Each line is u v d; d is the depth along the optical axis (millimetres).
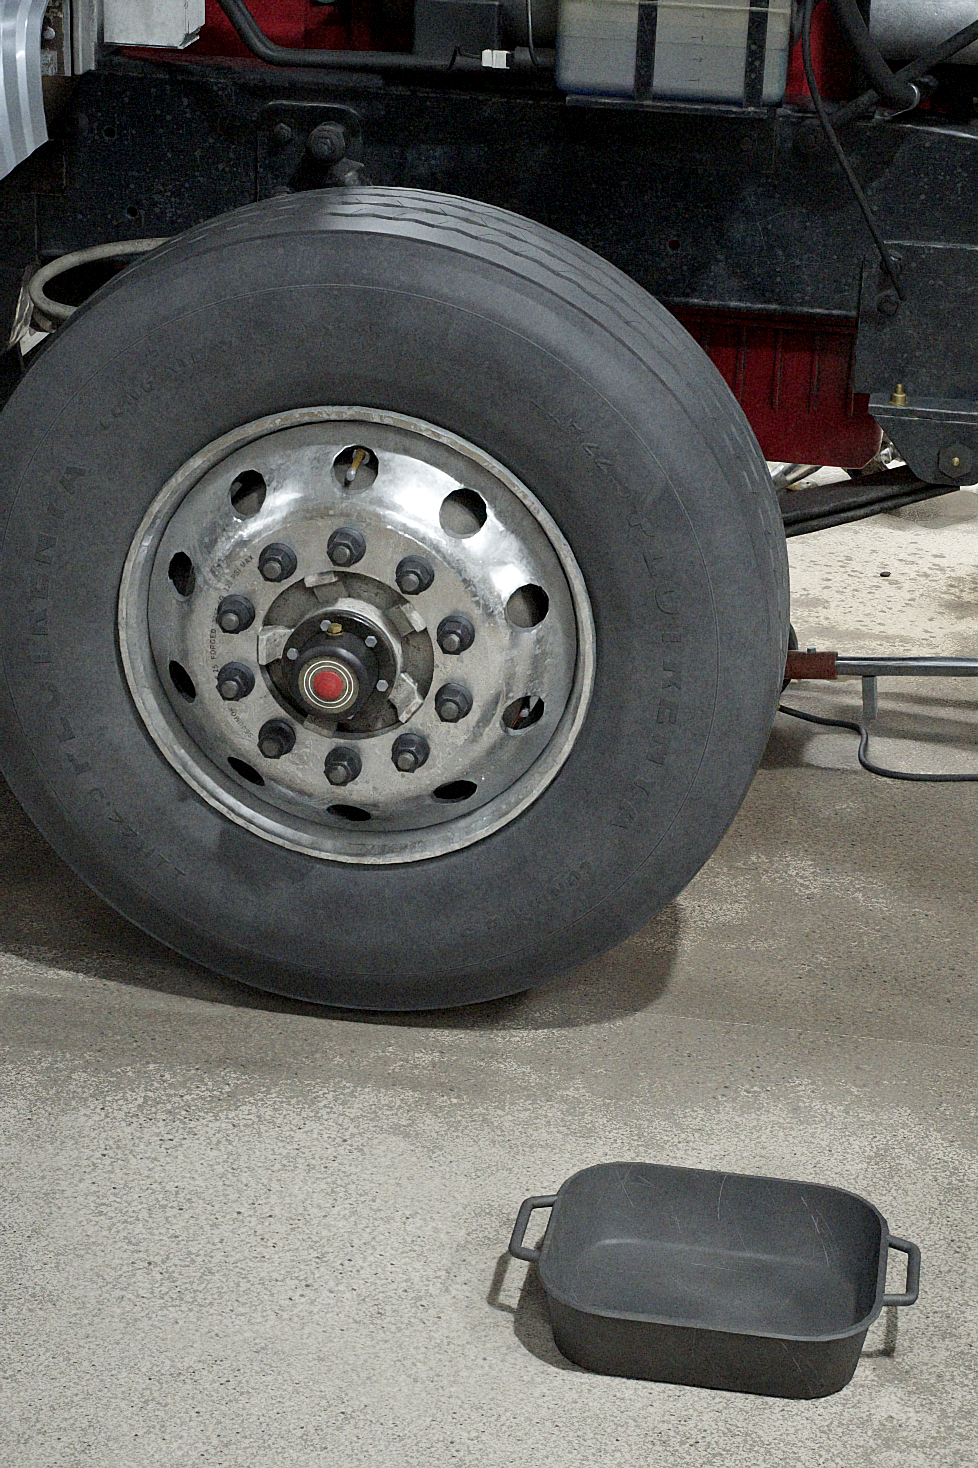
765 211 4053
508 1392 3155
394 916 3783
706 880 4318
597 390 3474
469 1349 3224
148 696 3752
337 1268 3360
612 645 3603
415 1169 3560
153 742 3770
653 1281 3352
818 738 4819
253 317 3506
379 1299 3306
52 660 3724
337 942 3806
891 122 3980
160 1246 3389
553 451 3510
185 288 3521
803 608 5369
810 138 3941
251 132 4130
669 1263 3386
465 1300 3310
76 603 3693
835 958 4105
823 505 4157
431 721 3634
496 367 3477
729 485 3512
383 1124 3654
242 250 3500
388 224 3478
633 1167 3407
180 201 4185
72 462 3615
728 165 4030
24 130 3384
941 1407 3157
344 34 4311
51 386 3598
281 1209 3469
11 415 3630
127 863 3818
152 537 3672
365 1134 3631
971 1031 3925
